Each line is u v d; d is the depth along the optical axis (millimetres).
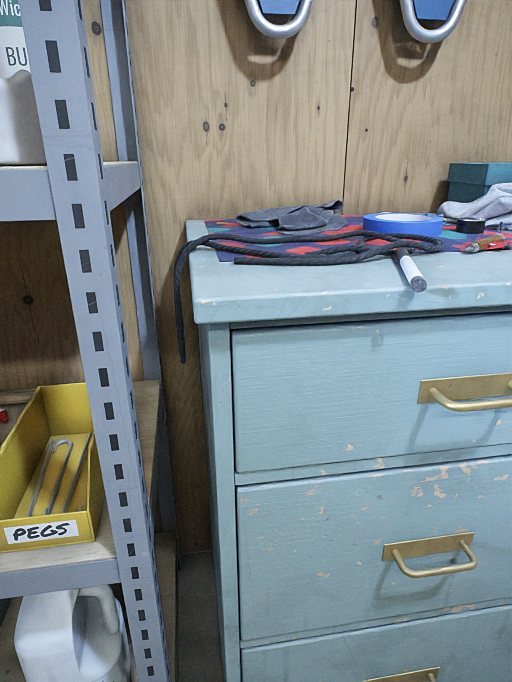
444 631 621
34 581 512
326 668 612
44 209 362
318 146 809
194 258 507
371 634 598
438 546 547
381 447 474
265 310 376
